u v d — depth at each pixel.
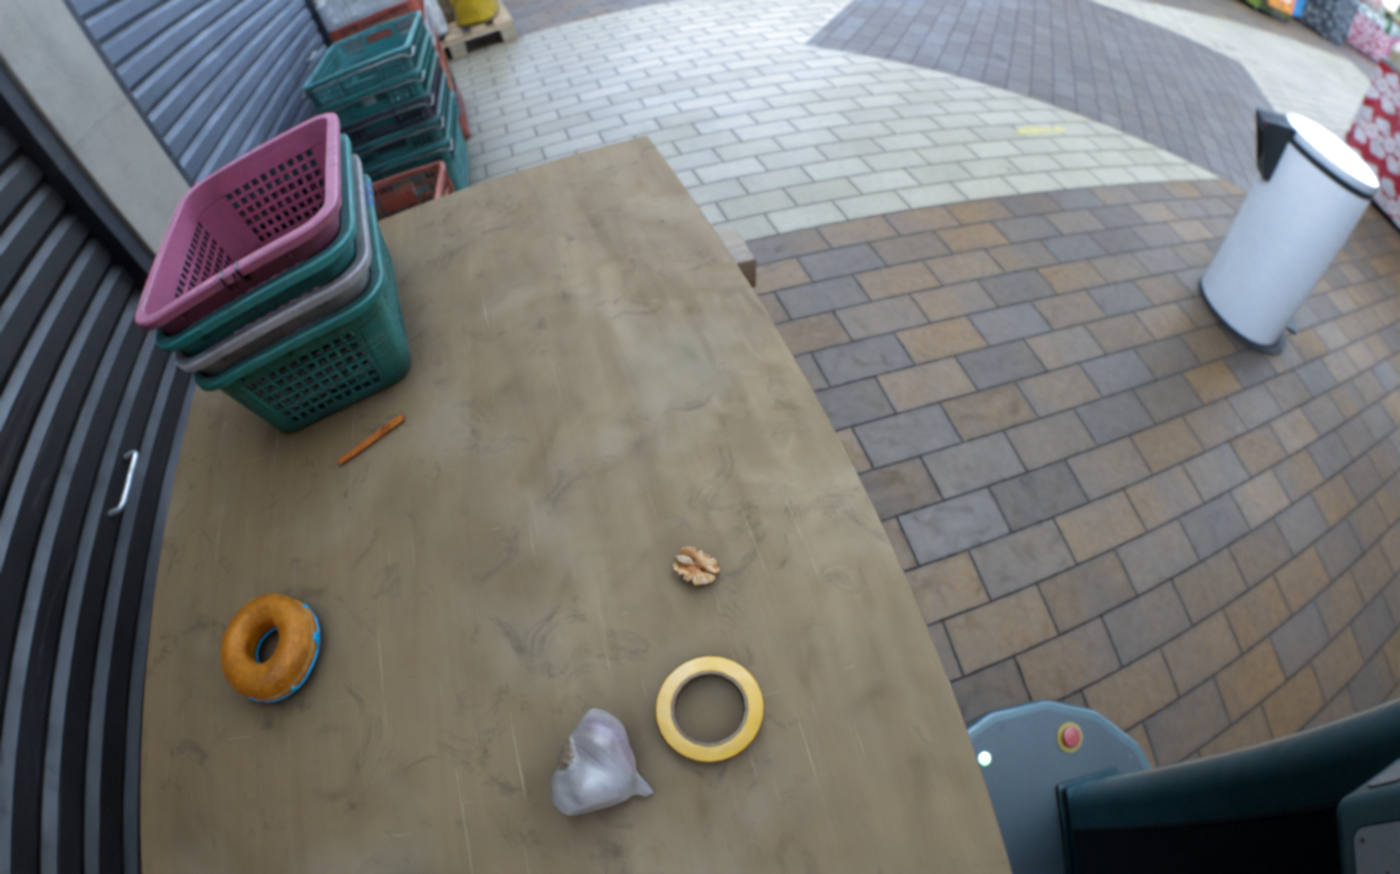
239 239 0.636
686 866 0.333
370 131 1.756
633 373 0.540
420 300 0.670
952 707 0.339
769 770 0.352
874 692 0.359
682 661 0.403
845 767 0.340
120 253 0.907
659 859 0.340
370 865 0.372
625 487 0.483
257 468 0.598
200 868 0.389
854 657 0.375
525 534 0.482
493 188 0.769
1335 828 0.168
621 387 0.535
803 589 0.408
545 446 0.521
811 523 0.431
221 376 0.493
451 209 0.764
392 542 0.508
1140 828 0.439
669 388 0.523
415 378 0.604
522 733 0.402
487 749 0.401
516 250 0.677
